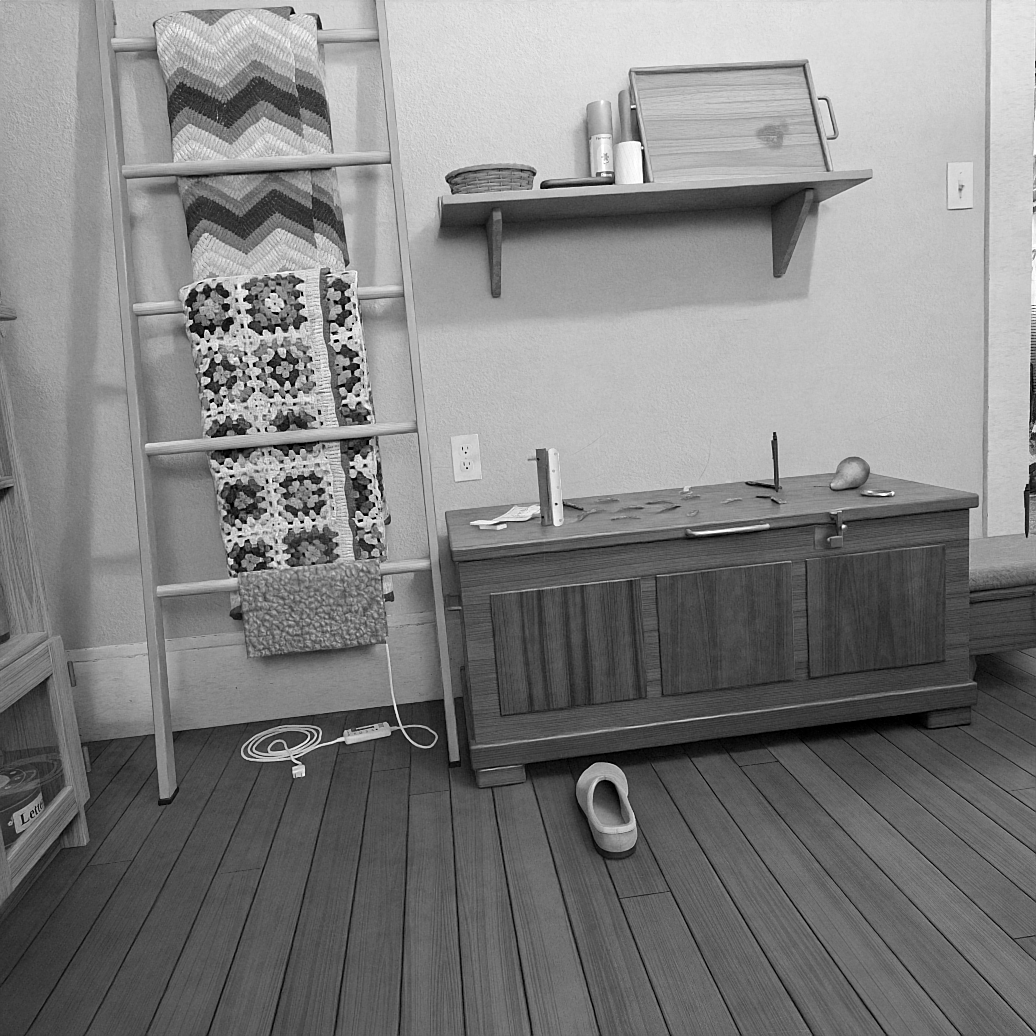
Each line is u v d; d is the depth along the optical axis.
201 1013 1.098
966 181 2.095
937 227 2.110
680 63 1.979
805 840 1.376
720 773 1.624
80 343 1.921
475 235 1.985
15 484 1.442
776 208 2.023
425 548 2.084
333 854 1.452
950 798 1.466
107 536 1.993
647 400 2.092
